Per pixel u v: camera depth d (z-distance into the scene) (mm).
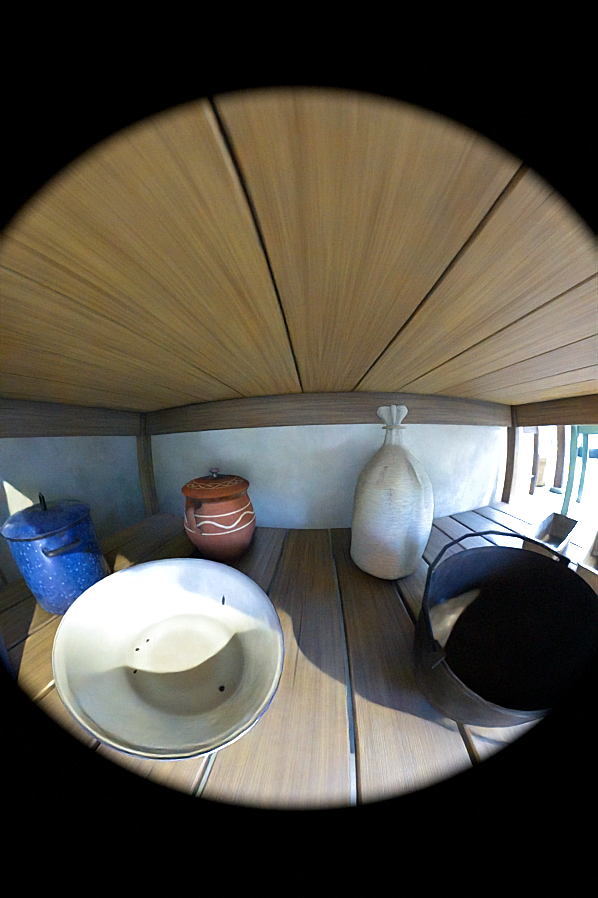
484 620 103
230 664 129
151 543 439
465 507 623
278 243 80
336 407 571
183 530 579
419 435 637
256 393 556
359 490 395
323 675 120
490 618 98
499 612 92
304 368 363
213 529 371
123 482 640
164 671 78
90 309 74
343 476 680
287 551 487
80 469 404
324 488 690
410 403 542
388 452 369
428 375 353
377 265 96
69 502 197
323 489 691
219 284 118
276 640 136
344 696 77
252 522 458
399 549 297
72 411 297
